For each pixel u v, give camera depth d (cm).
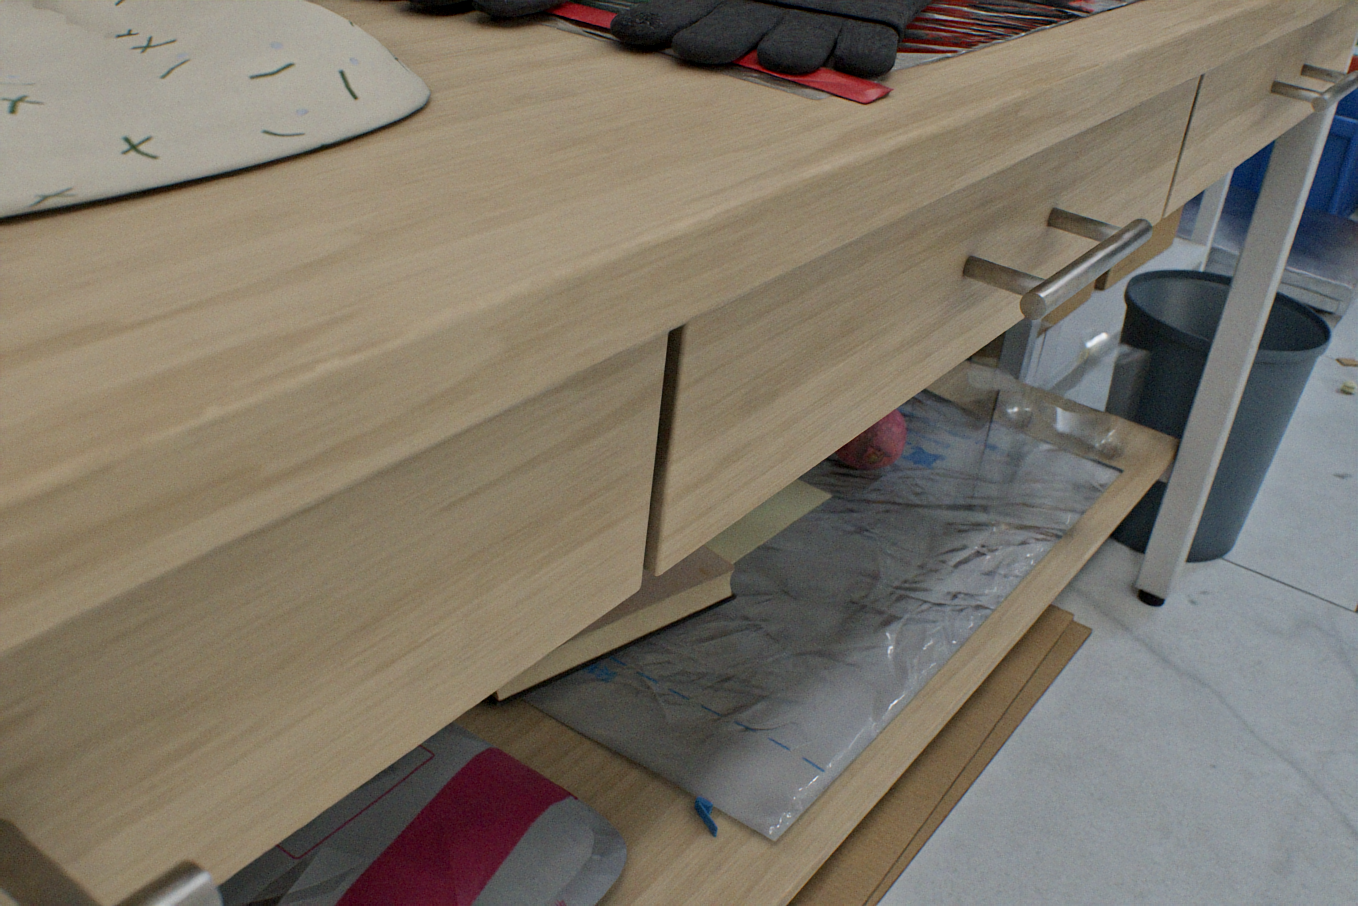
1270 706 141.4
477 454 33.5
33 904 23.6
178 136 32.4
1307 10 86.5
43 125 30.5
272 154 33.9
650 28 47.6
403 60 44.3
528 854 79.2
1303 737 137.4
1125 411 161.5
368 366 25.8
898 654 110.0
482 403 29.2
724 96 44.4
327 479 26.0
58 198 29.6
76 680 25.5
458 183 34.3
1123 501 135.9
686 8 50.6
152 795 28.3
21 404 22.5
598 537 39.9
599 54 47.7
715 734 98.5
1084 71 54.2
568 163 36.6
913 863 117.0
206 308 26.4
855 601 115.7
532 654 39.2
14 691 24.3
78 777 26.4
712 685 104.2
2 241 28.3
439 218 32.0
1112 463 142.8
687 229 33.6
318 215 31.4
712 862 88.3
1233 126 90.4
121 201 31.0
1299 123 128.0
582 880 80.9
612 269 31.4
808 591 116.5
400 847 77.7
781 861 89.0
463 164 35.6
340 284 28.1
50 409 22.4
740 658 107.5
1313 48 104.5
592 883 81.0
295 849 76.7
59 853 26.7
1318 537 173.7
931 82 49.2
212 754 29.4
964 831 121.1
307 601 30.2
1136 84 60.5
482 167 35.6
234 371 24.3
